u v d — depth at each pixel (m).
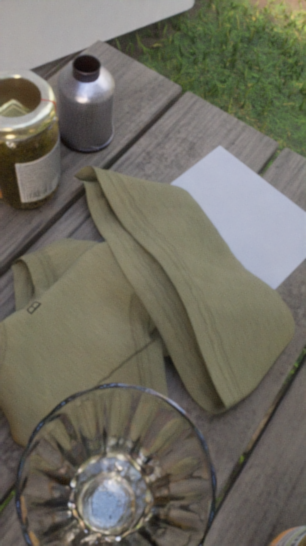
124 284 0.373
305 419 0.360
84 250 0.393
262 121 1.368
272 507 0.330
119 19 1.380
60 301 0.363
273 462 0.344
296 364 1.051
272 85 1.439
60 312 0.360
